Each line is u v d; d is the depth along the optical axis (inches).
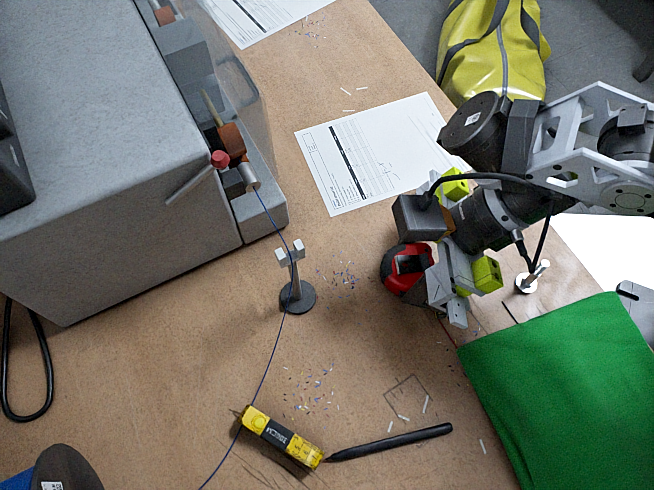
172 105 18.47
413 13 79.44
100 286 21.47
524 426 20.53
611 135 15.61
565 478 19.99
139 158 17.46
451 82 60.09
